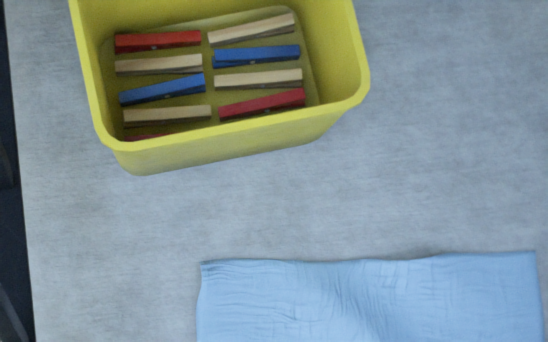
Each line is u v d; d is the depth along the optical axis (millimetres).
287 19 1145
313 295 1099
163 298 1111
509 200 1134
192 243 1122
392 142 1145
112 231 1124
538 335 1105
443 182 1137
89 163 1138
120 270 1116
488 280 1114
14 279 1009
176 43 1148
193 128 1143
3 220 1020
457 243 1125
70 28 1167
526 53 1166
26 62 1159
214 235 1124
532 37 1170
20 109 1149
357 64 1026
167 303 1110
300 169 1139
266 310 1107
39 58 1160
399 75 1160
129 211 1128
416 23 1172
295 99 1129
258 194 1133
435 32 1170
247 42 1162
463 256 1119
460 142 1146
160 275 1115
